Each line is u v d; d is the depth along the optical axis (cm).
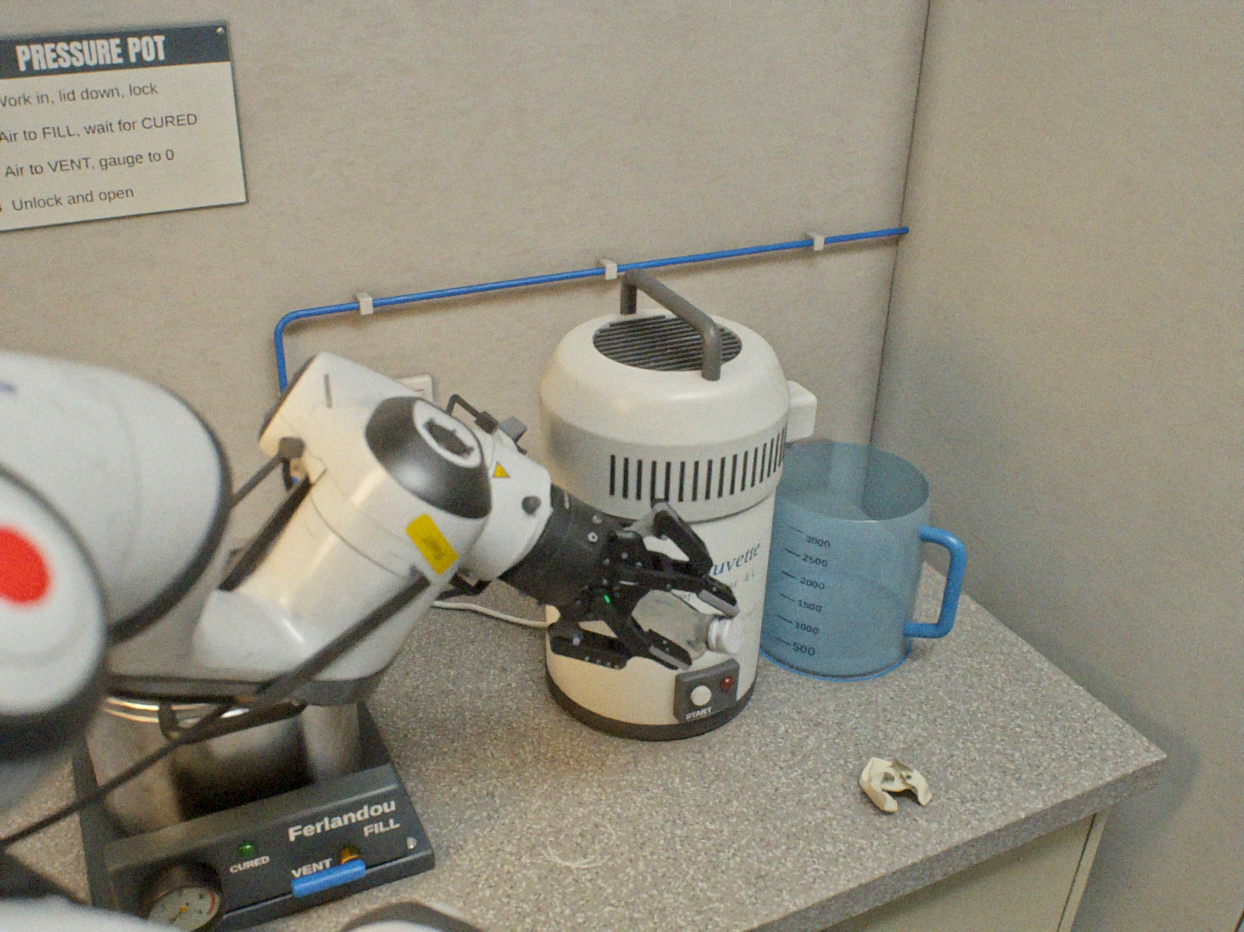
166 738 79.6
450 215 112.1
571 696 108.4
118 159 96.6
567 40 109.4
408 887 91.6
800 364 139.3
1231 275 98.3
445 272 114.5
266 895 87.1
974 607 126.3
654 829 97.7
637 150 117.6
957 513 137.2
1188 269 102.1
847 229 133.5
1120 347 110.8
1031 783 103.2
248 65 98.1
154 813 87.7
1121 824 122.3
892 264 138.7
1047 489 123.2
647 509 94.7
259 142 101.4
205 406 109.9
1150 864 119.5
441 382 119.7
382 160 106.9
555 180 115.2
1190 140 99.3
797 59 120.9
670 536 82.8
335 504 65.9
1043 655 128.5
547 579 79.8
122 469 43.2
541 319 121.5
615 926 88.9
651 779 102.7
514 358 122.1
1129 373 110.4
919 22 125.3
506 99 109.4
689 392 91.7
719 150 121.7
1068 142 111.5
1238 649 104.9
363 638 66.9
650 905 90.7
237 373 109.8
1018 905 115.2
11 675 28.1
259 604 66.7
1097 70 106.6
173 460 45.7
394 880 92.2
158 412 46.5
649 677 103.2
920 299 135.7
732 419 92.8
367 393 72.4
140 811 88.1
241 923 86.9
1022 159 117.2
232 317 107.2
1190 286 102.3
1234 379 100.1
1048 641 127.4
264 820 84.5
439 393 120.1
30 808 97.2
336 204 106.8
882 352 144.2
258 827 84.1
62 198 96.0
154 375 106.4
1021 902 115.2
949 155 126.6
